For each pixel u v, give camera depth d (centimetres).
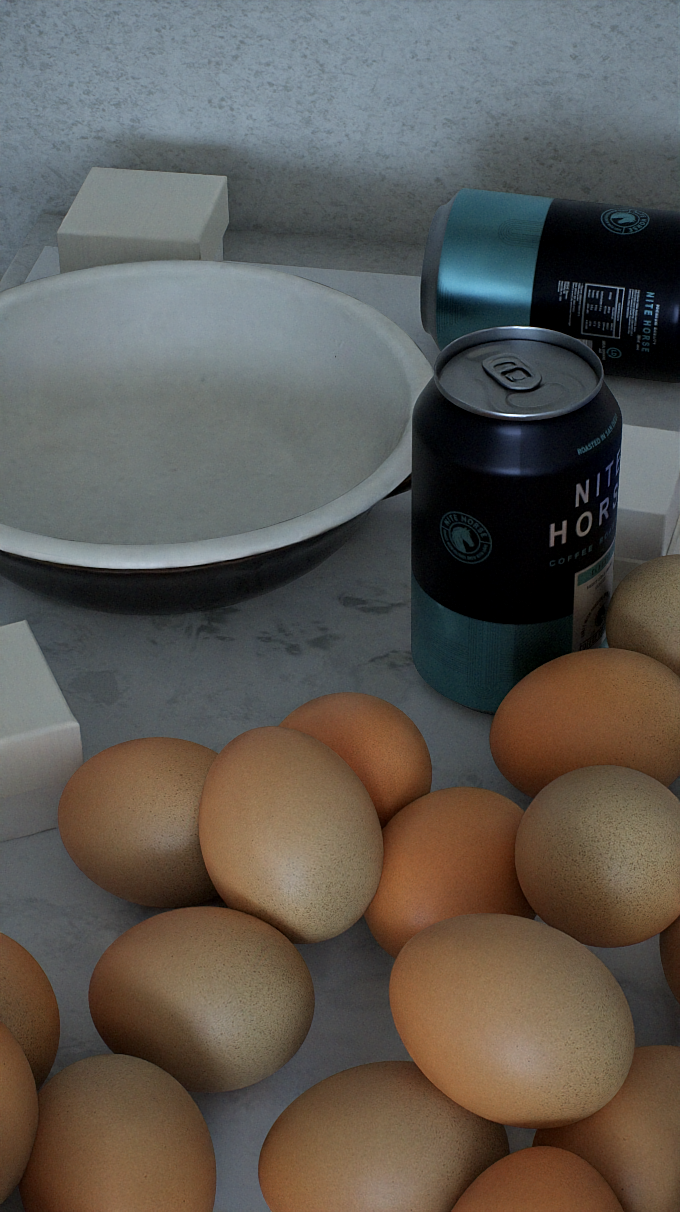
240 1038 60.1
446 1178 56.1
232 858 62.2
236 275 85.8
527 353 70.9
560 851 61.0
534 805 62.7
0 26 96.1
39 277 95.1
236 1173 60.6
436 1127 56.4
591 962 56.3
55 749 68.6
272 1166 57.3
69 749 68.7
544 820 61.7
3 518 80.9
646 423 86.6
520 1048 54.9
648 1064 57.6
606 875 60.4
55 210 100.4
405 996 56.3
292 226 98.8
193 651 76.8
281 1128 57.6
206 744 73.3
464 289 86.3
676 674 70.9
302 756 63.0
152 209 91.4
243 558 74.0
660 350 85.6
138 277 86.0
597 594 72.0
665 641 70.6
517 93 93.8
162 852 65.2
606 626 72.4
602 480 69.6
